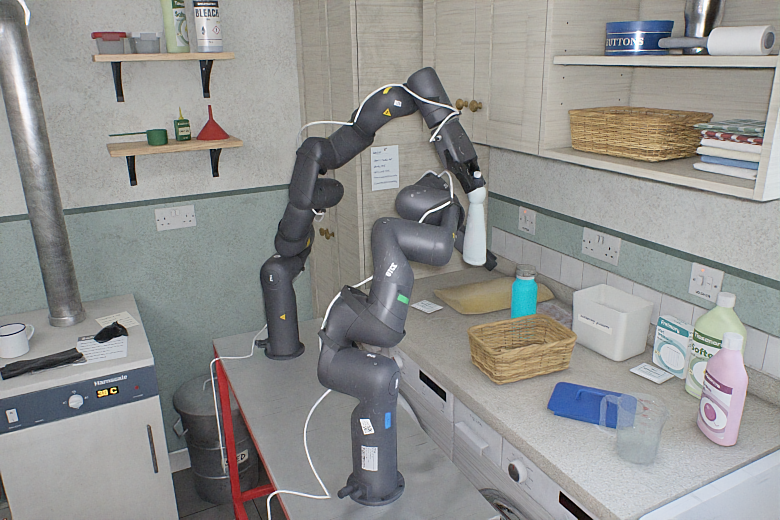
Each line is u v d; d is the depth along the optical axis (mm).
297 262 1863
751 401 1454
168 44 2064
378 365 1188
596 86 1593
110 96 2142
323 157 1579
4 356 1850
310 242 1845
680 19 1488
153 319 2434
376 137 2056
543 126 1557
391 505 1260
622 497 1152
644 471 1221
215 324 2561
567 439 1325
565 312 1912
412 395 1909
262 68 2355
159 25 2150
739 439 1315
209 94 2288
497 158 2258
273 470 1372
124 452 1889
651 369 1584
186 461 2660
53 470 1803
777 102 1035
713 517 1187
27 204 1945
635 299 1701
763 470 1233
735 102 1400
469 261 1550
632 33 1402
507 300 1996
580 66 1550
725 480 1207
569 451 1286
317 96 2283
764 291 1433
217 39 2133
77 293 2088
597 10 1524
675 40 1242
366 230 2140
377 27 1949
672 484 1184
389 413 1216
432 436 1831
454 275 2302
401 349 1811
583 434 1342
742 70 1373
